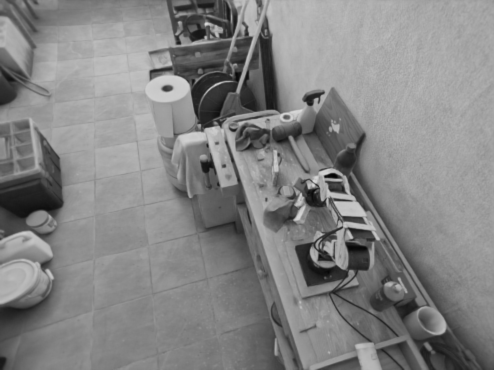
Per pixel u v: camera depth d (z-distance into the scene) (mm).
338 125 1355
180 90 1657
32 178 1940
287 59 1859
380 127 1128
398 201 1124
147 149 2515
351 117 1277
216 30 2283
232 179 1294
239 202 1760
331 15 1288
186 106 1689
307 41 1550
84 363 1658
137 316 1784
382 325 979
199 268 1948
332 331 965
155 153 2492
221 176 1302
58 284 1884
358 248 697
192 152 1602
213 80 2066
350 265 687
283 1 1735
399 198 1114
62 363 1661
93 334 1732
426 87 886
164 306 1816
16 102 2791
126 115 2738
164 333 1736
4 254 1756
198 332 1740
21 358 1683
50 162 2214
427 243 1027
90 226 2107
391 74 1016
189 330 1746
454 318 998
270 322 1775
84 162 2424
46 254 1920
